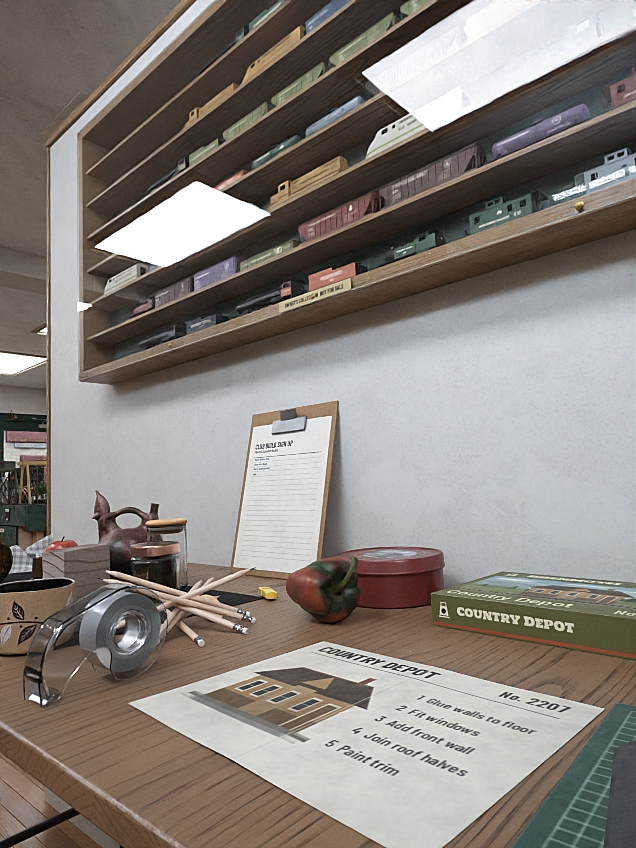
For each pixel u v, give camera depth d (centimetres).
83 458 166.8
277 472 106.6
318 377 105.0
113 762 35.1
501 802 28.9
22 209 339.2
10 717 43.0
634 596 57.6
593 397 72.7
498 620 58.1
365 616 69.4
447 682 45.7
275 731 38.1
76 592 74.5
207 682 48.5
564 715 38.6
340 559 68.2
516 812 28.0
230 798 30.5
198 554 127.4
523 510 78.2
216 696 45.2
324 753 34.8
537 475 77.1
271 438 110.4
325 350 104.1
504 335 81.0
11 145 276.7
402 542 91.2
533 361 78.1
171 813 29.3
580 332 74.1
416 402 90.5
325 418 101.9
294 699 43.7
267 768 33.2
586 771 30.9
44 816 163.6
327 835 26.9
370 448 96.2
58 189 186.5
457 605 61.5
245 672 50.6
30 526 350.9
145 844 28.4
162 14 204.3
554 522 75.3
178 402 135.1
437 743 35.5
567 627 53.2
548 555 75.6
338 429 101.2
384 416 94.6
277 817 28.5
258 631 64.6
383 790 30.4
